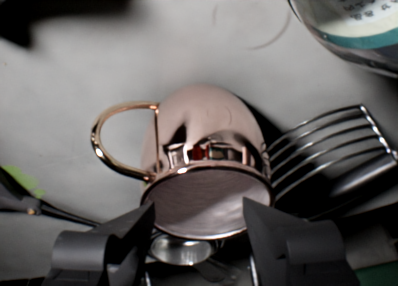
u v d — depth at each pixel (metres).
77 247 0.120
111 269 0.152
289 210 0.339
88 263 0.116
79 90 0.295
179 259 0.353
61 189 0.369
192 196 0.283
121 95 0.297
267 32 0.264
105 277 0.116
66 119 0.313
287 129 0.318
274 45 0.270
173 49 0.272
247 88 0.292
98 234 0.125
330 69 0.282
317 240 0.112
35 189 0.371
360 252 1.155
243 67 0.281
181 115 0.240
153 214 0.186
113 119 0.312
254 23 0.260
